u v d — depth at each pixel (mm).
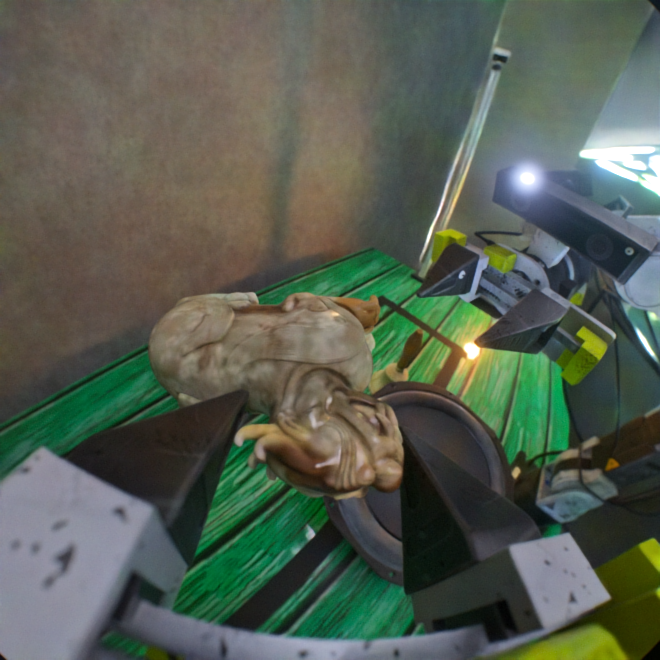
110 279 478
